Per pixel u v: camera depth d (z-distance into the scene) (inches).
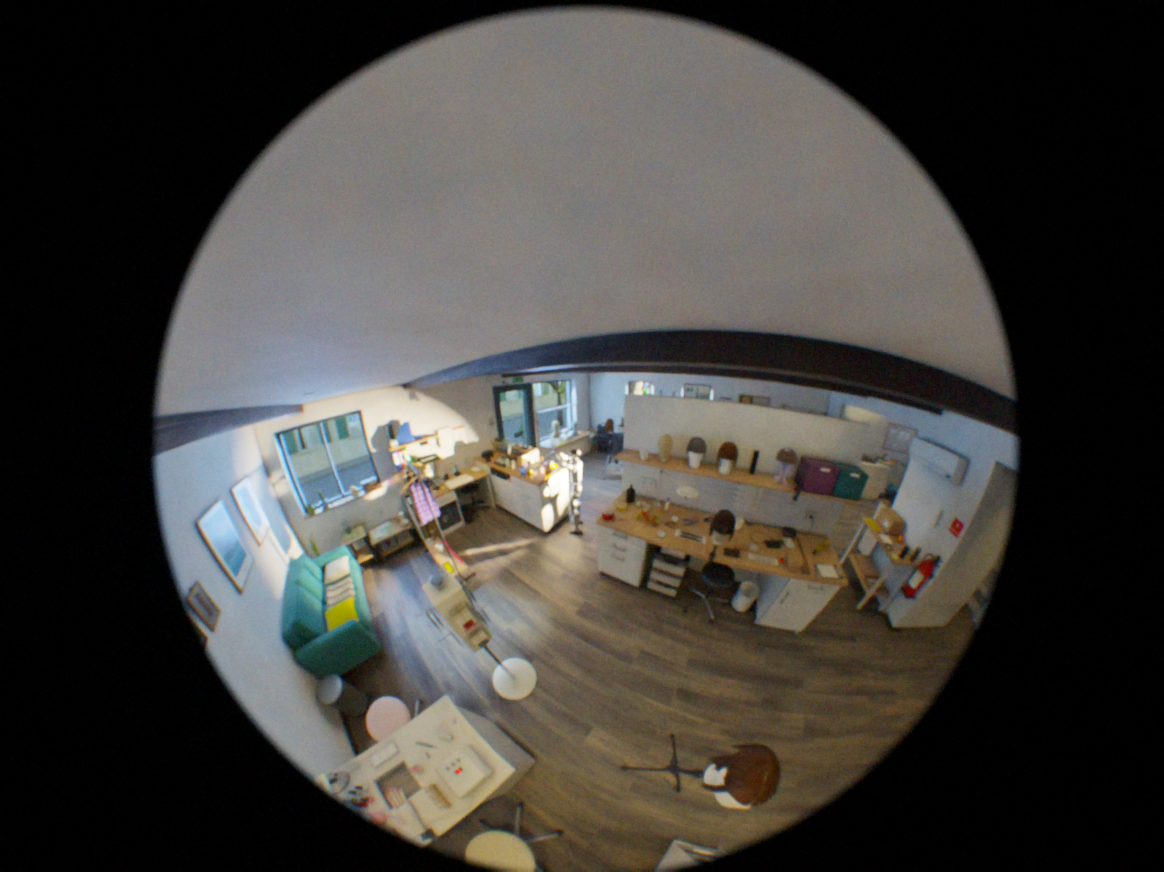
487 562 96.90
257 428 31.89
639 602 75.79
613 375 243.34
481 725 21.91
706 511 79.18
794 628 42.70
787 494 58.66
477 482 149.24
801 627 40.96
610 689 42.89
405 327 13.30
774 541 53.83
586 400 265.13
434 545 95.23
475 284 9.33
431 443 119.49
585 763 20.70
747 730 20.11
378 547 79.73
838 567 35.99
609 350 28.70
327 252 2.66
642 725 30.53
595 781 15.56
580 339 30.58
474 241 5.58
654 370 94.94
